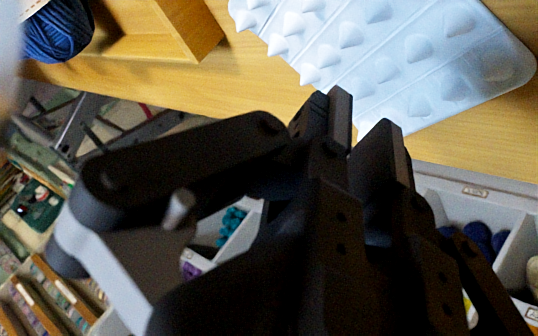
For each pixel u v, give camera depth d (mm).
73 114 1647
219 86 378
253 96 355
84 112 1676
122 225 81
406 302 103
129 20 376
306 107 150
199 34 297
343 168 123
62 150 1702
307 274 87
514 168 238
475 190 1481
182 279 84
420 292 100
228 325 75
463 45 195
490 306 119
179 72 406
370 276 102
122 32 404
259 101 355
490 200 1435
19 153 3442
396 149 151
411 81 232
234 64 334
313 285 83
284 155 121
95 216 77
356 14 219
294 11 245
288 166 120
